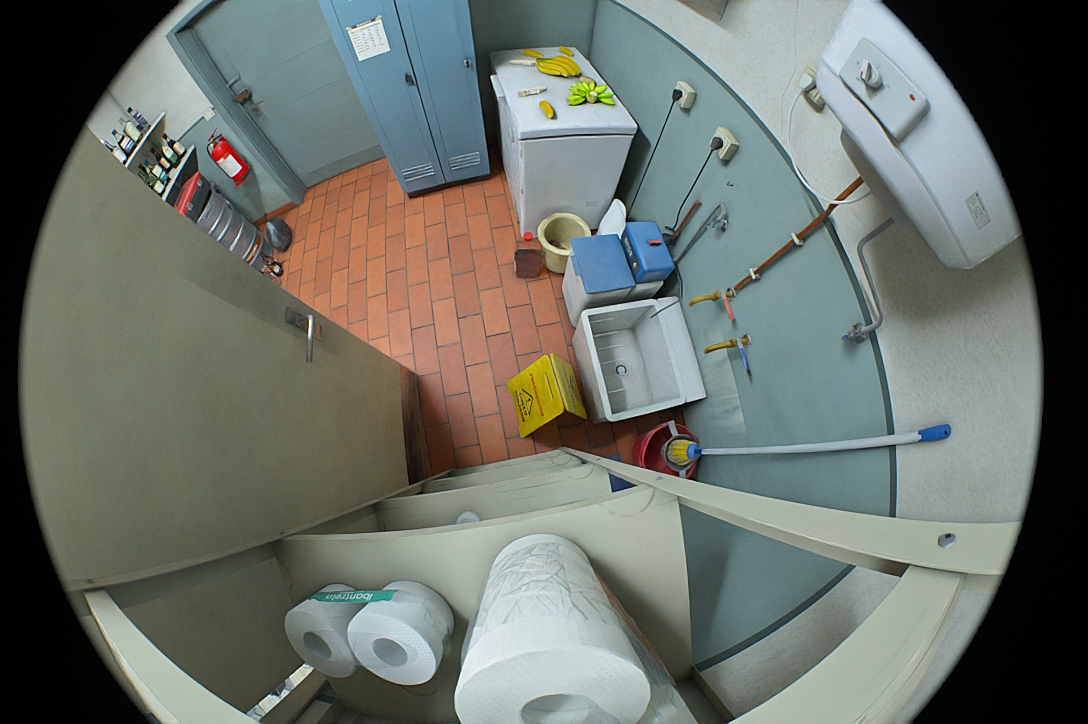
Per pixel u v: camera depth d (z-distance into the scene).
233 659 0.216
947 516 0.179
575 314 1.601
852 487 0.534
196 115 0.654
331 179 1.998
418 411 1.650
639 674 0.125
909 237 0.265
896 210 0.186
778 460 0.880
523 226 1.697
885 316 0.397
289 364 0.647
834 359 0.595
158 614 0.116
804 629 0.289
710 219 1.002
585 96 1.037
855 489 0.521
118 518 0.119
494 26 1.038
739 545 0.728
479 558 0.347
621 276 1.310
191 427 0.323
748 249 0.853
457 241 1.859
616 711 0.119
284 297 0.629
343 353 0.932
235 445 0.432
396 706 0.290
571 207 1.588
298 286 1.814
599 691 0.123
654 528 0.354
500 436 1.653
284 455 0.584
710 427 1.340
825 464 0.651
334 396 0.853
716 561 0.696
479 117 1.368
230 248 1.441
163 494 0.229
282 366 0.618
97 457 0.105
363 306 1.781
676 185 1.137
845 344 0.547
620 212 1.517
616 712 0.119
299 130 1.408
